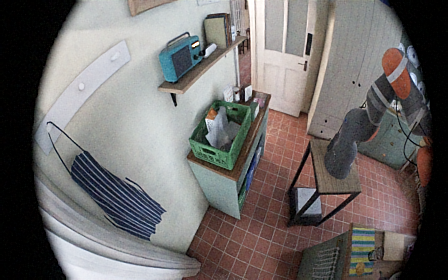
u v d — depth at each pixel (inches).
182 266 36.57
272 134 91.65
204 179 46.82
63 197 10.11
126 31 15.89
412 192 46.77
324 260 28.60
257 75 94.46
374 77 42.84
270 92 96.77
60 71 7.82
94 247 10.78
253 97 55.06
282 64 78.77
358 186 30.94
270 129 94.24
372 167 67.92
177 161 39.60
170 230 42.44
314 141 41.65
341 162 31.07
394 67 9.80
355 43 39.89
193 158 41.05
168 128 33.29
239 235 59.94
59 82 8.19
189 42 25.06
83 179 13.51
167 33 24.02
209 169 39.44
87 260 9.24
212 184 46.54
